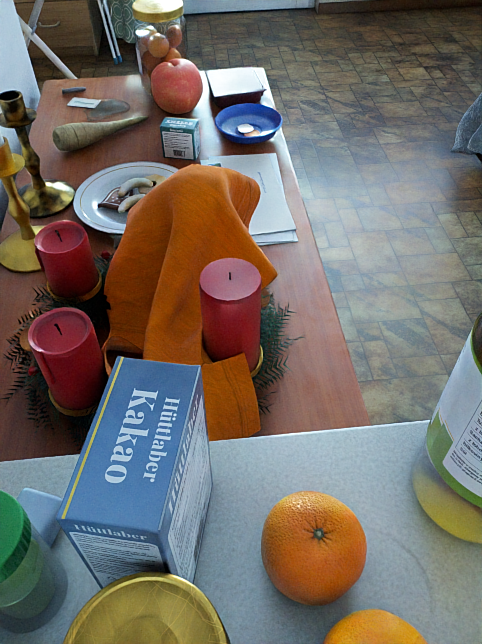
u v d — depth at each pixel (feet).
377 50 9.728
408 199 6.795
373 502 1.176
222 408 1.491
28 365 1.755
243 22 10.669
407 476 1.215
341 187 6.982
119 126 2.816
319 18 10.755
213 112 2.983
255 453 1.257
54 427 1.686
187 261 1.626
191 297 1.694
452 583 1.066
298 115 8.222
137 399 0.850
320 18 10.754
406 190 6.921
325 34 10.229
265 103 3.043
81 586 1.071
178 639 0.725
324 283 2.090
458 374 0.920
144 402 0.846
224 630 0.735
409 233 6.359
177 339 1.642
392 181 7.056
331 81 8.950
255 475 1.221
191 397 0.850
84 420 1.545
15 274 2.146
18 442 1.653
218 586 1.068
